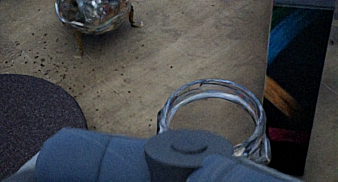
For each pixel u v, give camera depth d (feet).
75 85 1.749
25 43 1.890
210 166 0.339
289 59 1.232
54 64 1.813
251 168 0.333
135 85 1.739
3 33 1.929
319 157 1.530
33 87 1.638
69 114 1.563
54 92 1.621
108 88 1.735
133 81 1.750
